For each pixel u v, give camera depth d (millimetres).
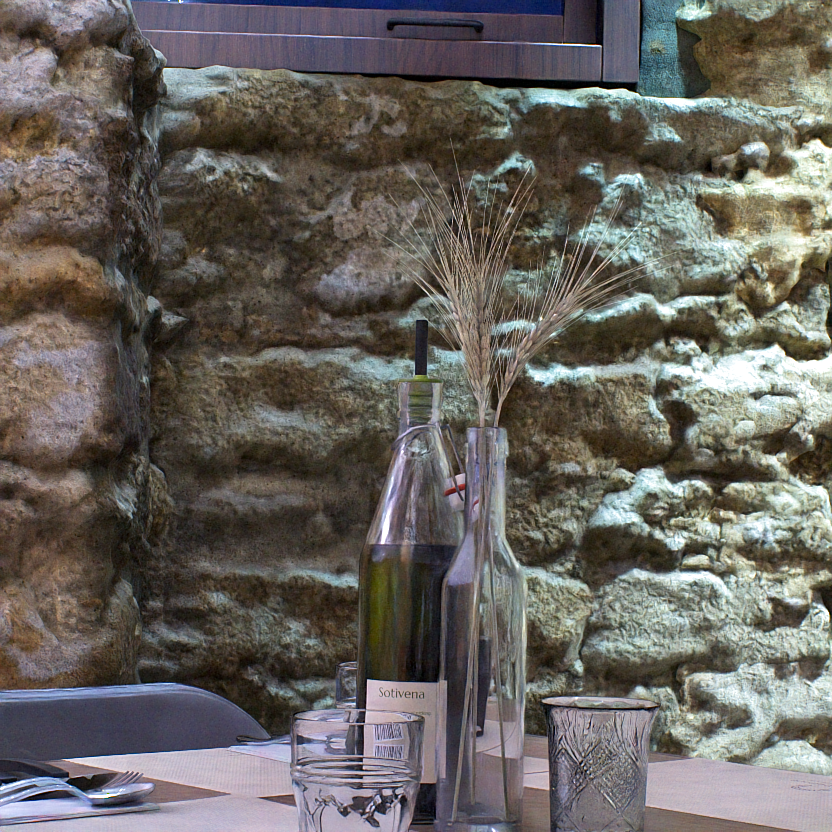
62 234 2234
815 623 2882
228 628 2748
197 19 2913
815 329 2923
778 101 2902
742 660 2873
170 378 2766
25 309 2214
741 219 2888
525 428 2827
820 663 2892
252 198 2770
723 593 2854
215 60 2867
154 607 2760
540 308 2867
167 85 2791
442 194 2836
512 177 2850
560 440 2843
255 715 2784
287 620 2772
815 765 2873
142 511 2482
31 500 2190
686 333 2899
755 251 2882
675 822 1558
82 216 2234
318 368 2783
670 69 2912
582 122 2870
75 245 2244
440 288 2848
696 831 1518
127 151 2263
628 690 2859
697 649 2853
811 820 1582
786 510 2860
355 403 2784
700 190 2887
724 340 2896
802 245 2878
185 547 2783
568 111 2851
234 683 2762
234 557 2788
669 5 2921
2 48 2216
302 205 2821
